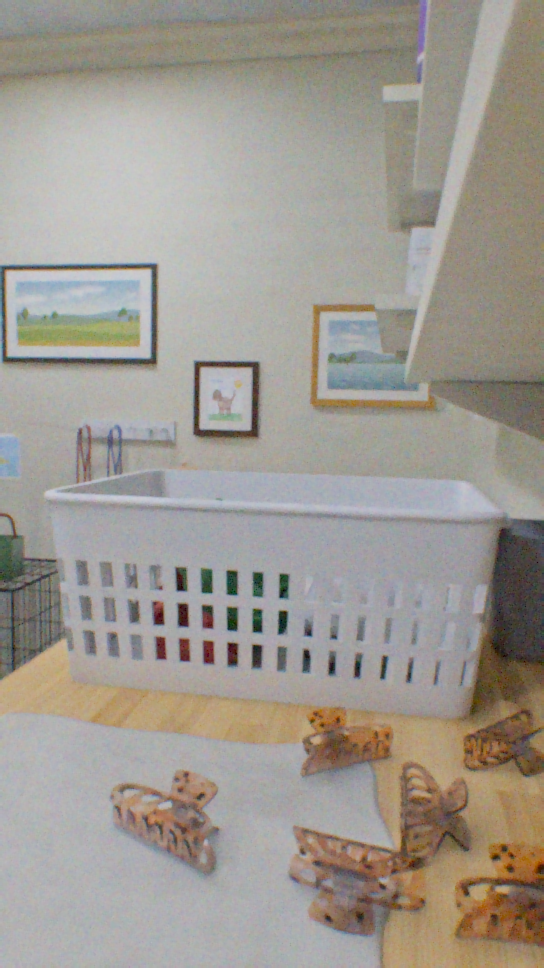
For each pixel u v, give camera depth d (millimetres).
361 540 808
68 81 3185
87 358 3278
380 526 801
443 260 269
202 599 857
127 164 3174
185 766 701
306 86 3004
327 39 2944
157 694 878
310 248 3066
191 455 3253
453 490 1180
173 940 469
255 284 3124
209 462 3241
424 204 1871
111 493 1075
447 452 3047
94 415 3318
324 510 803
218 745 745
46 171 3244
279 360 3138
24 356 3337
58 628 3438
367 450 3107
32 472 3403
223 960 453
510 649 1035
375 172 2988
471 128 161
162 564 858
